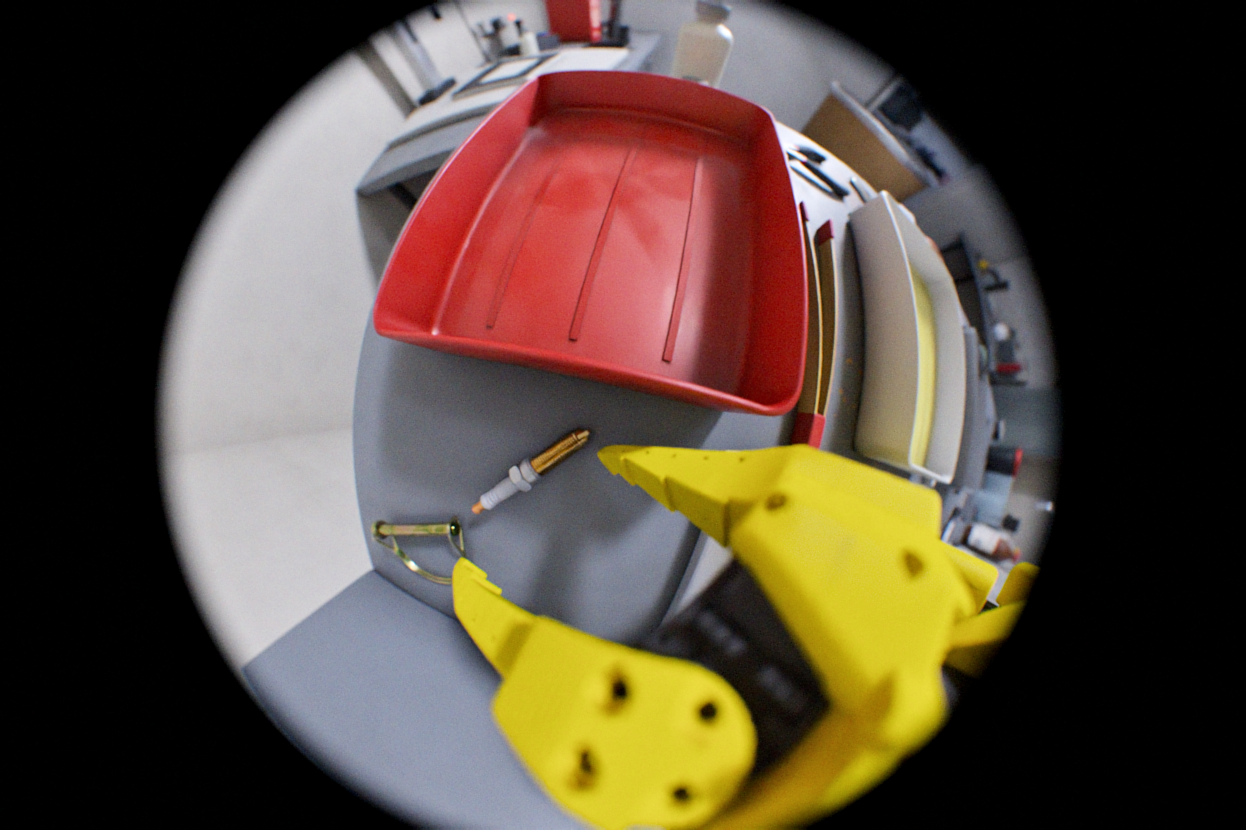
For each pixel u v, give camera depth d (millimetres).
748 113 53
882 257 70
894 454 73
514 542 116
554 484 113
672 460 63
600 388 109
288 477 143
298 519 110
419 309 83
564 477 112
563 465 112
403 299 71
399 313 72
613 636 123
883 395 85
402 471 114
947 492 116
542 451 102
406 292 71
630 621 122
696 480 51
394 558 121
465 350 71
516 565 118
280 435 193
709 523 50
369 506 117
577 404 109
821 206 93
